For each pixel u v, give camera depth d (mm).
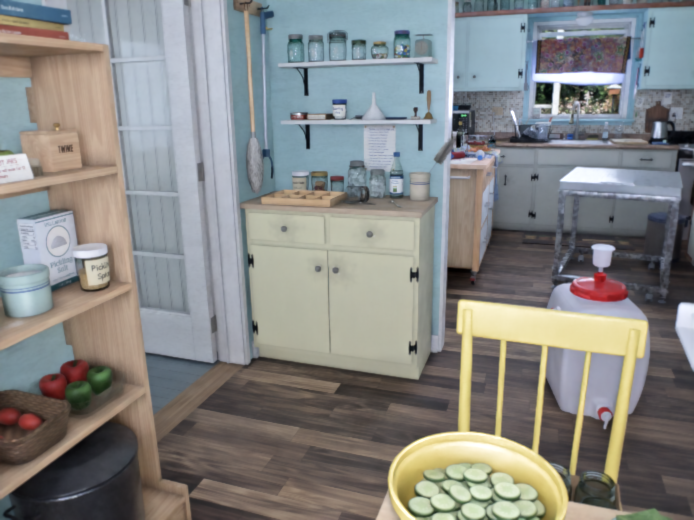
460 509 712
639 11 5347
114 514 1505
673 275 4278
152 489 1810
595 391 2363
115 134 1508
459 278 4300
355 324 2716
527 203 5658
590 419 2378
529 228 5788
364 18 2726
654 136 5480
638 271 4393
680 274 4299
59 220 1555
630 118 5682
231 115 2599
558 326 1237
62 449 1407
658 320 3419
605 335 1202
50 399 1472
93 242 1624
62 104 1531
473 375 2785
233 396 2623
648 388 2619
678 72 5175
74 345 1763
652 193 3545
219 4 2460
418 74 2712
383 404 2534
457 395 2599
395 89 2767
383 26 2706
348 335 2745
